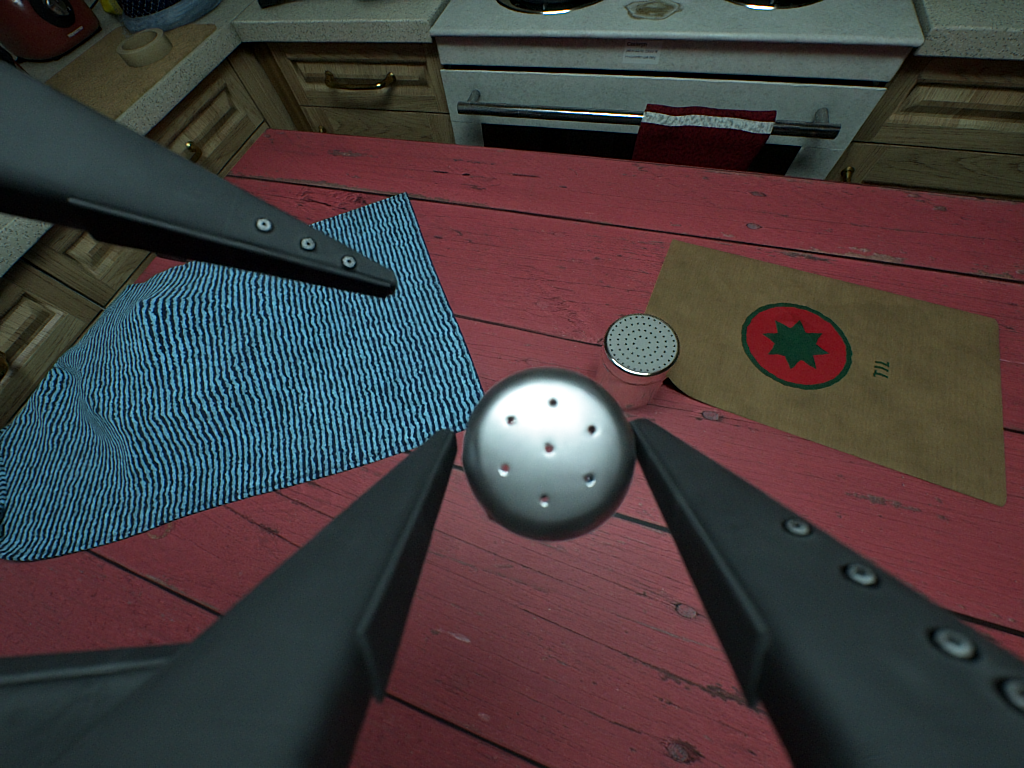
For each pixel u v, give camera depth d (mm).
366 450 473
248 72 902
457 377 503
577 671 357
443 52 751
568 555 400
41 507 489
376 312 566
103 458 508
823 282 505
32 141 73
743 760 317
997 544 361
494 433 84
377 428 484
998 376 426
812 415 433
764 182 596
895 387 435
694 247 554
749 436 432
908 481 393
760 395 449
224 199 87
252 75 913
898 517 380
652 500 414
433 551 417
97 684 58
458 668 368
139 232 81
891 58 573
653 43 644
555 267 569
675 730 330
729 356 475
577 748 333
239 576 428
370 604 53
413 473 86
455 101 817
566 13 678
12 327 626
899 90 621
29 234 602
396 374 515
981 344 445
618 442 82
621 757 327
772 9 610
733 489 69
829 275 511
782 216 563
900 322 469
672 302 519
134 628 417
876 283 497
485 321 541
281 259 90
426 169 704
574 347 507
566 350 506
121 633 416
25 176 71
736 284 520
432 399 493
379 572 59
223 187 88
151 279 584
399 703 361
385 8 752
